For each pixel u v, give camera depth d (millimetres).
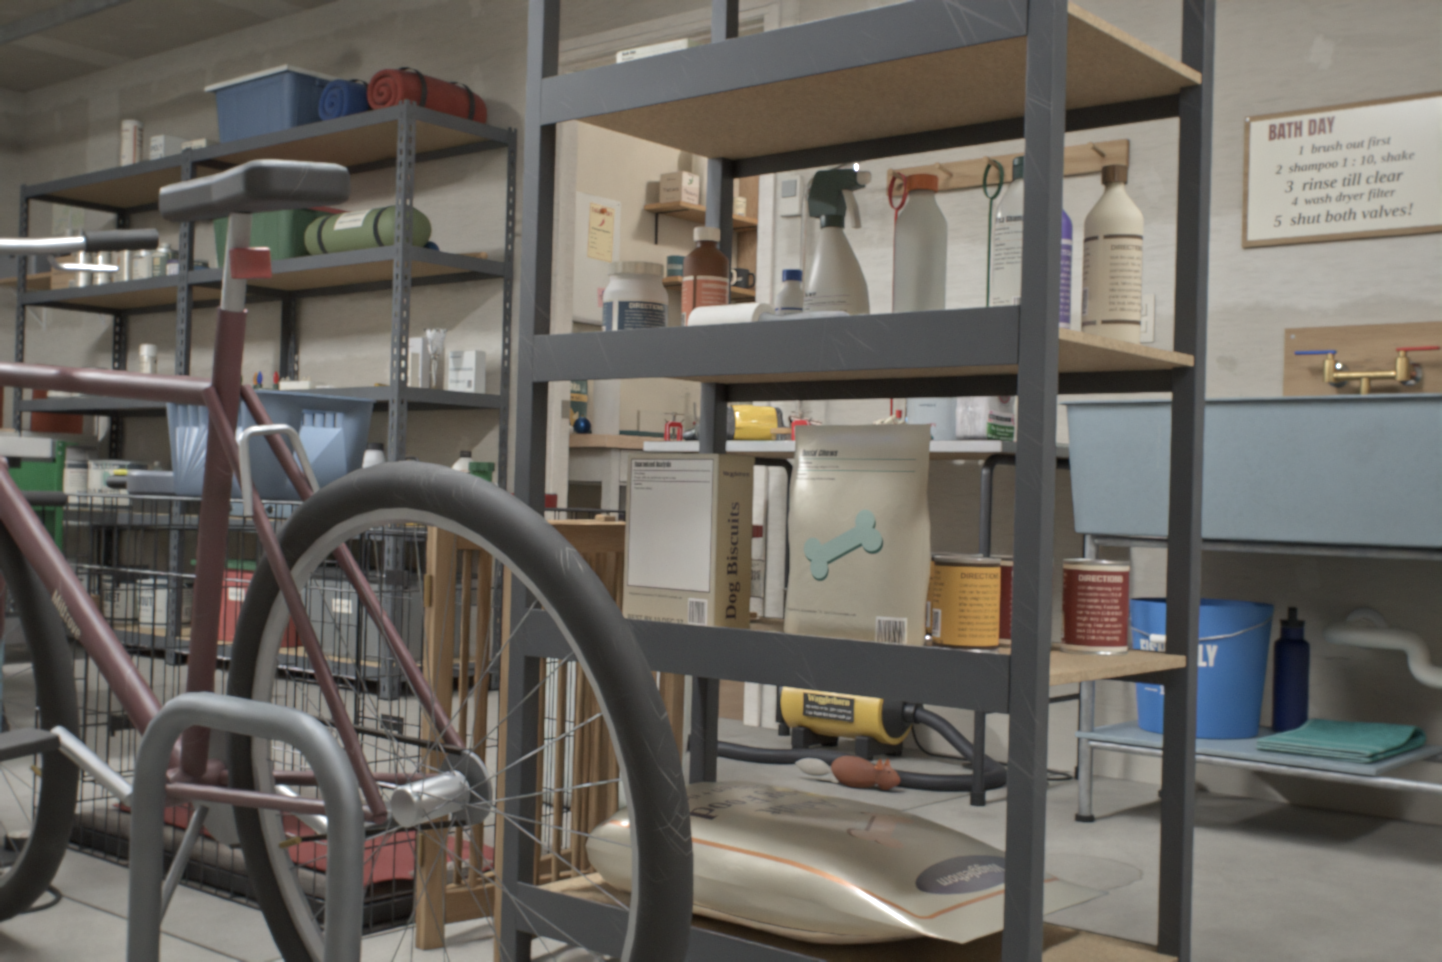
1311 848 3051
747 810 1947
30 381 1961
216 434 1717
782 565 4458
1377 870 2876
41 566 1987
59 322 7103
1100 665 1702
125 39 6436
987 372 2014
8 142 7324
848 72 1846
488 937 2271
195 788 1762
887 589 1714
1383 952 2330
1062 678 1613
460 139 5248
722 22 2323
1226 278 3656
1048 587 1579
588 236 6132
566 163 5137
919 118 2054
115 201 6587
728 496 1931
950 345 1633
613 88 1952
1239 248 3638
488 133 5079
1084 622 1822
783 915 1799
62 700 2022
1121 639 1825
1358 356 3448
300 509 1622
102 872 2584
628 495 2025
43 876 2099
